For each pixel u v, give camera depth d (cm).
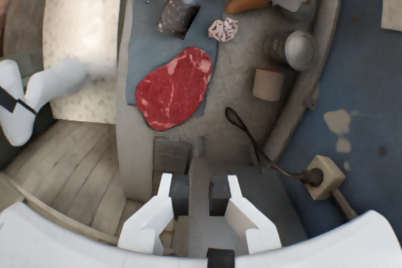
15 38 63.5
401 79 11.0
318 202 27.0
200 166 35.6
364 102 20.2
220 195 6.8
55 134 82.6
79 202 54.3
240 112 47.6
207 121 48.6
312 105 35.5
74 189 58.5
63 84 37.1
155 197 6.3
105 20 38.6
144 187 63.0
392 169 12.1
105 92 52.0
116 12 37.9
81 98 51.9
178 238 33.7
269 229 5.1
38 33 76.6
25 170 46.3
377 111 16.9
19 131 19.7
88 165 75.9
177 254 29.5
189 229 21.7
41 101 28.1
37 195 41.8
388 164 13.2
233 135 51.6
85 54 43.4
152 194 65.0
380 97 16.2
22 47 75.5
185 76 39.5
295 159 39.2
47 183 51.1
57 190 52.0
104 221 53.0
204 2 31.5
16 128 18.5
